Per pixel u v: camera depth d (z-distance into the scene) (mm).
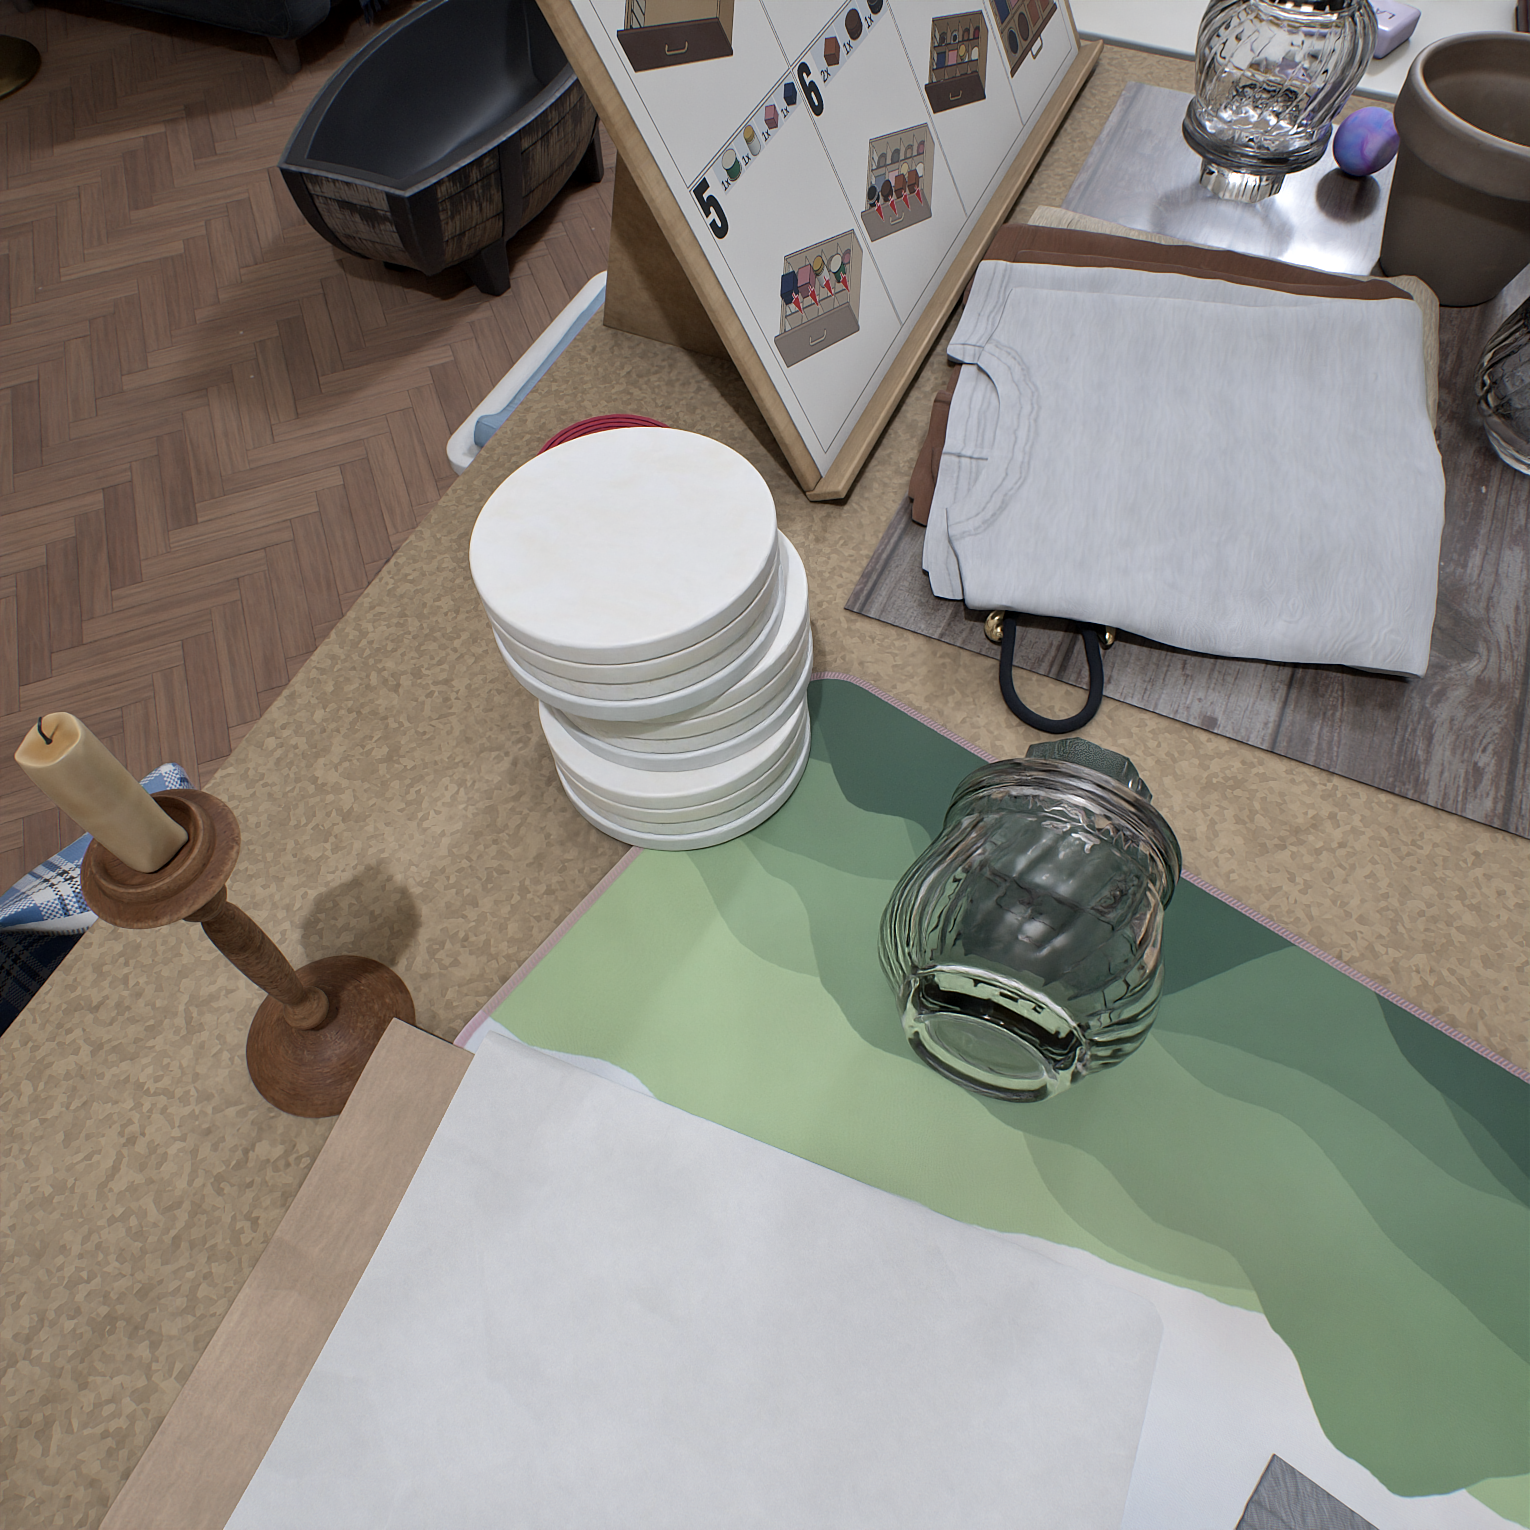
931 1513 330
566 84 1698
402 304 1834
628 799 421
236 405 1716
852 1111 394
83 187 2035
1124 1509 330
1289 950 422
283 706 494
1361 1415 342
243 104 2169
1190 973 418
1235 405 546
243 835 461
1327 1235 370
